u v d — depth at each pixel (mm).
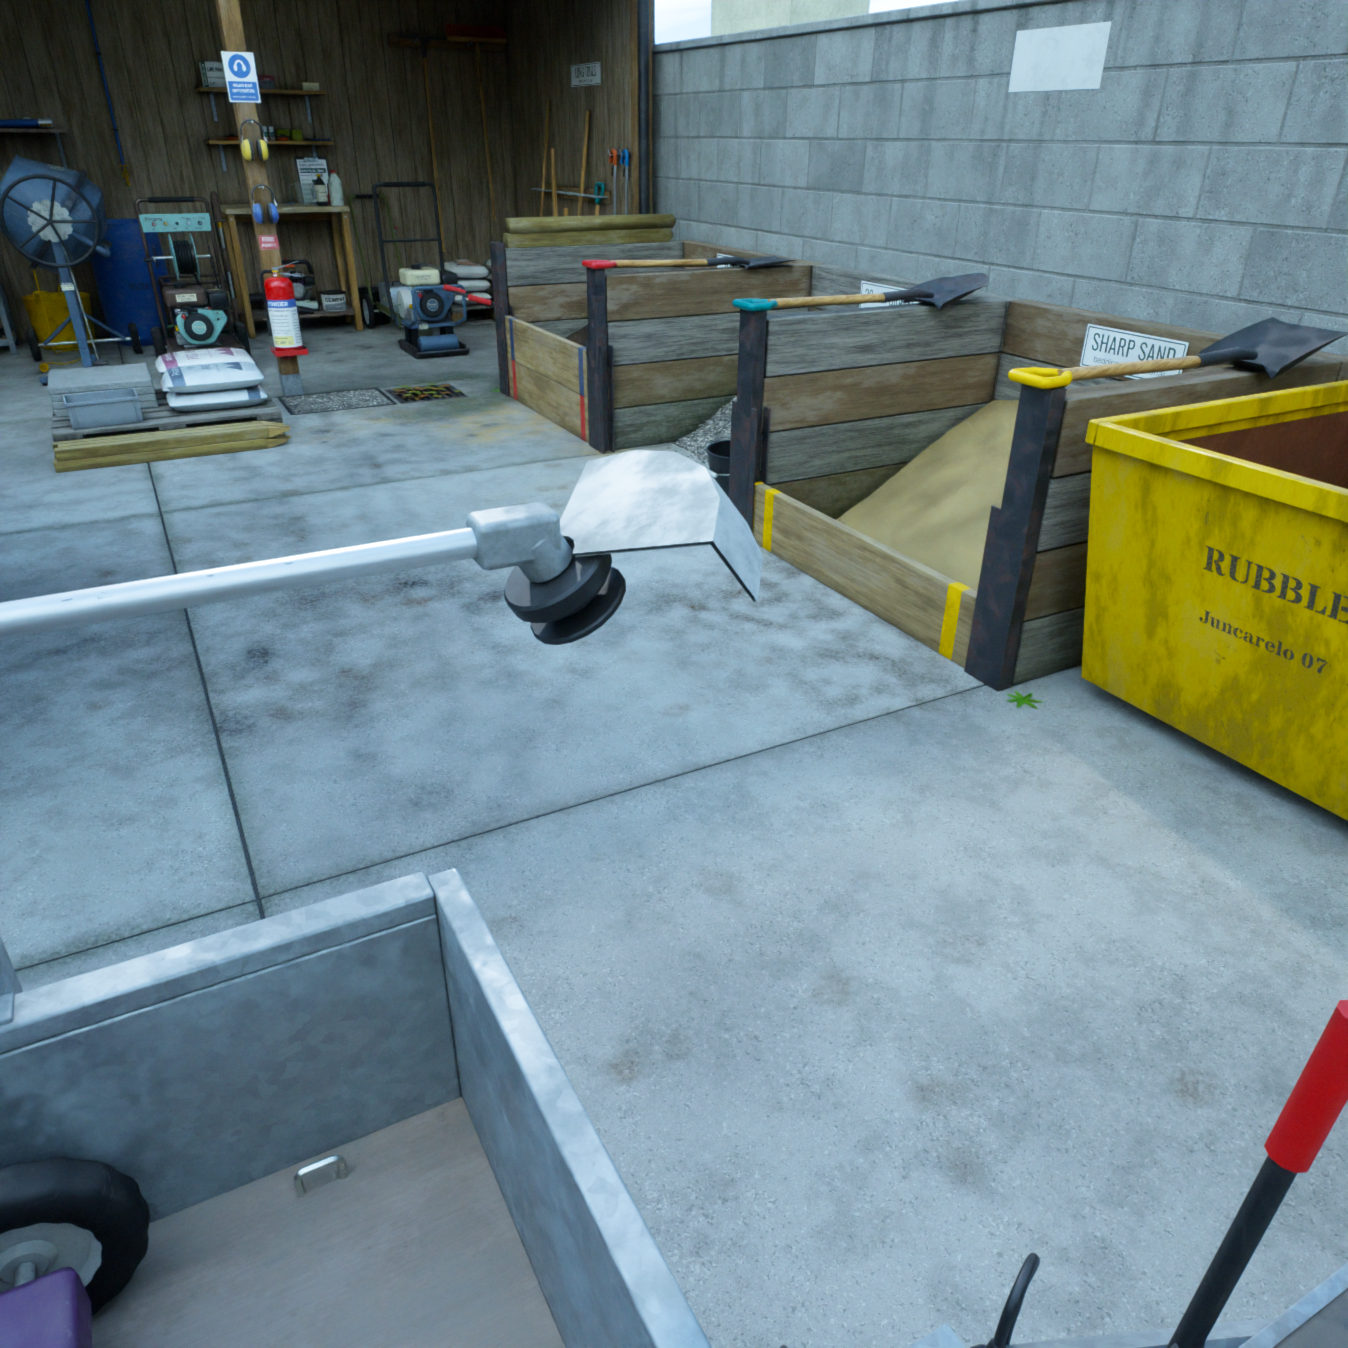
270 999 893
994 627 2746
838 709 2698
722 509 854
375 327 7922
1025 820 2266
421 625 3133
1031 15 3719
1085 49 3555
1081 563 2734
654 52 6050
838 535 3313
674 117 6038
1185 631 2358
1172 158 3362
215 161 7277
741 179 5565
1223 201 3242
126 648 2975
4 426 5180
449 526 3925
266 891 2030
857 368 3748
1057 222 3813
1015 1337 1288
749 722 2634
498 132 8093
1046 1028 1736
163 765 2429
